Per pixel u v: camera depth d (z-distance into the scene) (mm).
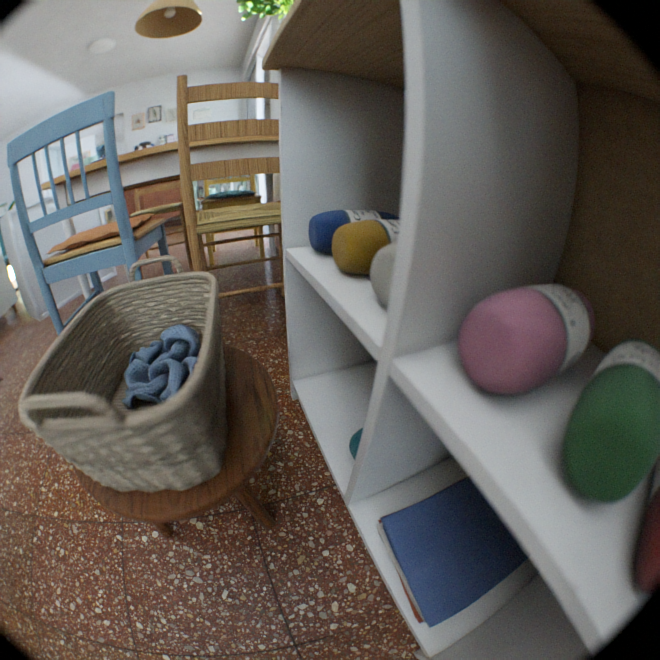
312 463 548
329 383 665
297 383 666
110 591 222
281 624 245
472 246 175
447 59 90
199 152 817
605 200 152
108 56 1189
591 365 179
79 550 271
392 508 382
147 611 215
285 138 376
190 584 291
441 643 149
